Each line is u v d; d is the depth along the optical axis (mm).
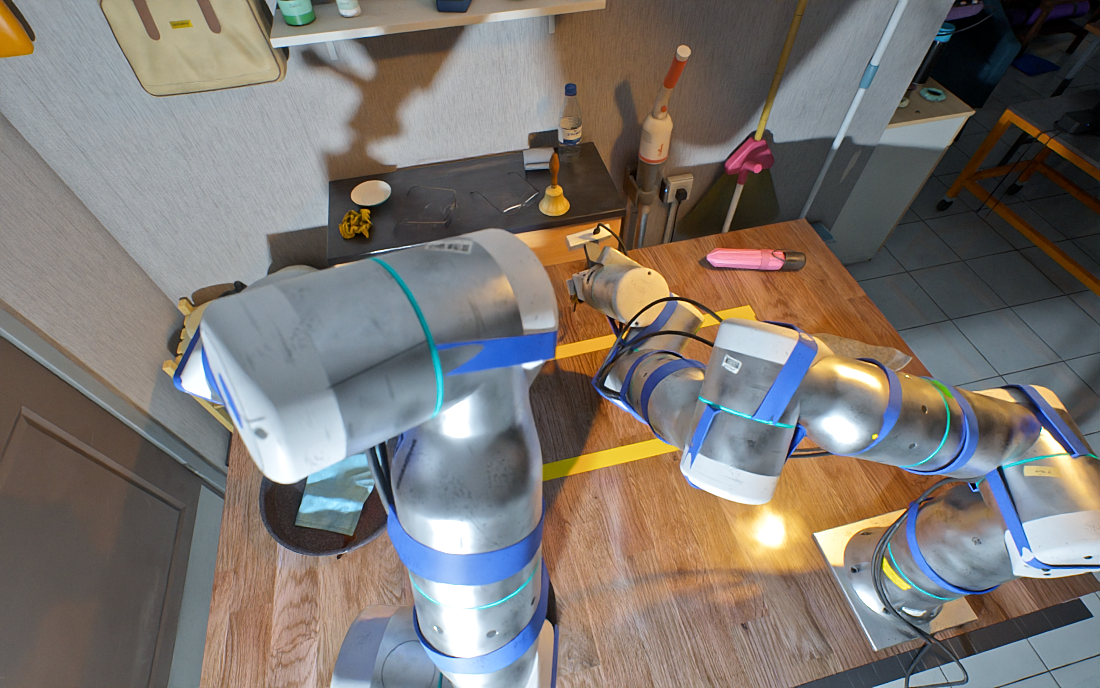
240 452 1075
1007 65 2718
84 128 1264
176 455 1573
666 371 658
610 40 1391
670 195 1822
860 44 1574
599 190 1457
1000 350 2201
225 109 1304
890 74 1683
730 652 853
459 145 1527
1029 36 3528
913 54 1645
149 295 1612
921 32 1590
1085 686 1501
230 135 1355
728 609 890
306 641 870
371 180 1498
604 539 962
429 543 338
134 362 1482
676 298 723
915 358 1191
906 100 1930
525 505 344
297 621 888
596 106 1531
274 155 1423
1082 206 2739
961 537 677
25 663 1003
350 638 494
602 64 1437
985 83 2801
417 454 333
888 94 1744
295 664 851
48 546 1101
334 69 1290
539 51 1371
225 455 1867
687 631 871
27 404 1118
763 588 909
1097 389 2083
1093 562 566
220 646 868
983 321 2294
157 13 1037
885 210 2248
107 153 1320
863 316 1266
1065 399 2058
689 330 898
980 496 701
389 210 1418
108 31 1128
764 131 1744
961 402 565
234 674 844
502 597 372
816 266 1367
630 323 824
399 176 1507
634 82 1500
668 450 1065
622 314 848
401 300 267
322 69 1284
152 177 1393
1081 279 2187
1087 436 1963
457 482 323
